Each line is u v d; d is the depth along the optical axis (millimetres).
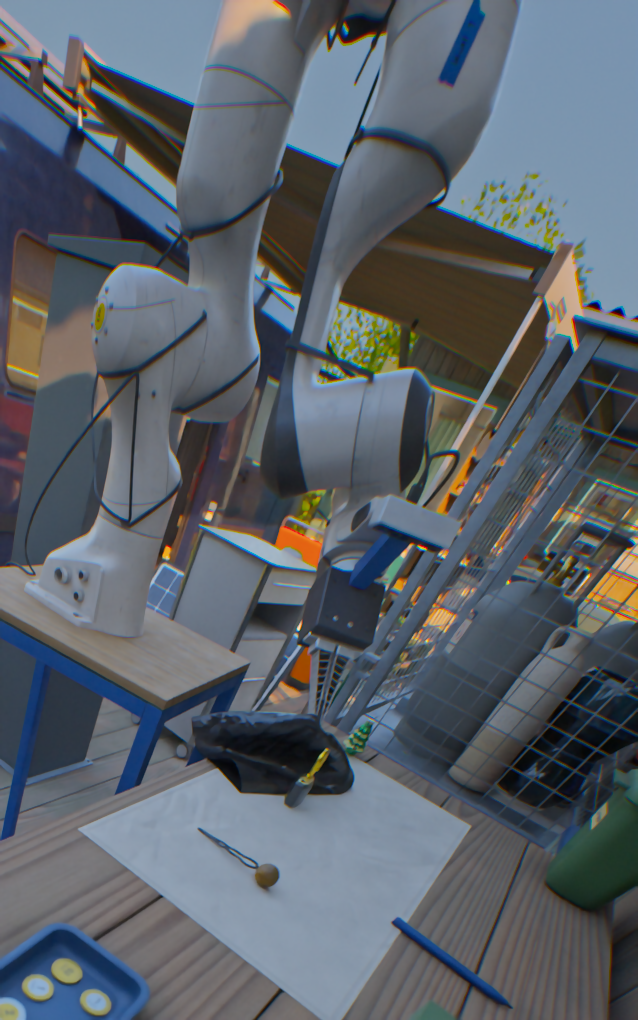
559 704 1247
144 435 753
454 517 1131
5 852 502
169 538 5653
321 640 707
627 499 5193
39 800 2185
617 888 731
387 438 604
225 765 757
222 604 2364
